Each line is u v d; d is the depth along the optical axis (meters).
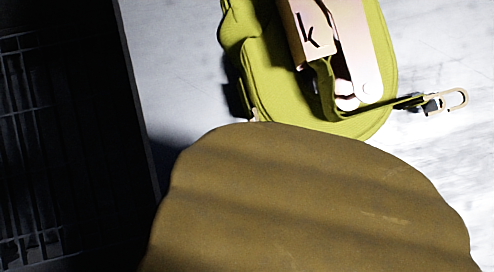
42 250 0.905
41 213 1.131
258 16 0.328
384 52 0.332
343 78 0.322
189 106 0.328
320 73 0.306
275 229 0.147
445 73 0.342
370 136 0.330
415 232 0.159
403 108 0.333
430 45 0.343
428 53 0.342
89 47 1.203
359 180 0.175
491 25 0.347
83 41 1.196
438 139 0.338
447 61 0.343
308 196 0.162
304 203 0.159
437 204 0.171
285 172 0.169
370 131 0.330
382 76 0.331
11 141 1.139
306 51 0.286
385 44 0.332
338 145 0.188
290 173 0.169
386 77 0.331
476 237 0.335
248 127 0.187
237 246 0.139
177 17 0.332
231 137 0.180
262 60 0.326
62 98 1.154
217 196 0.156
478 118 0.341
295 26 0.290
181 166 0.162
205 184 0.158
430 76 0.341
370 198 0.166
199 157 0.167
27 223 1.127
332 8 0.283
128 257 1.172
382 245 0.150
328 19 0.288
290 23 0.299
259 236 0.143
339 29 0.283
